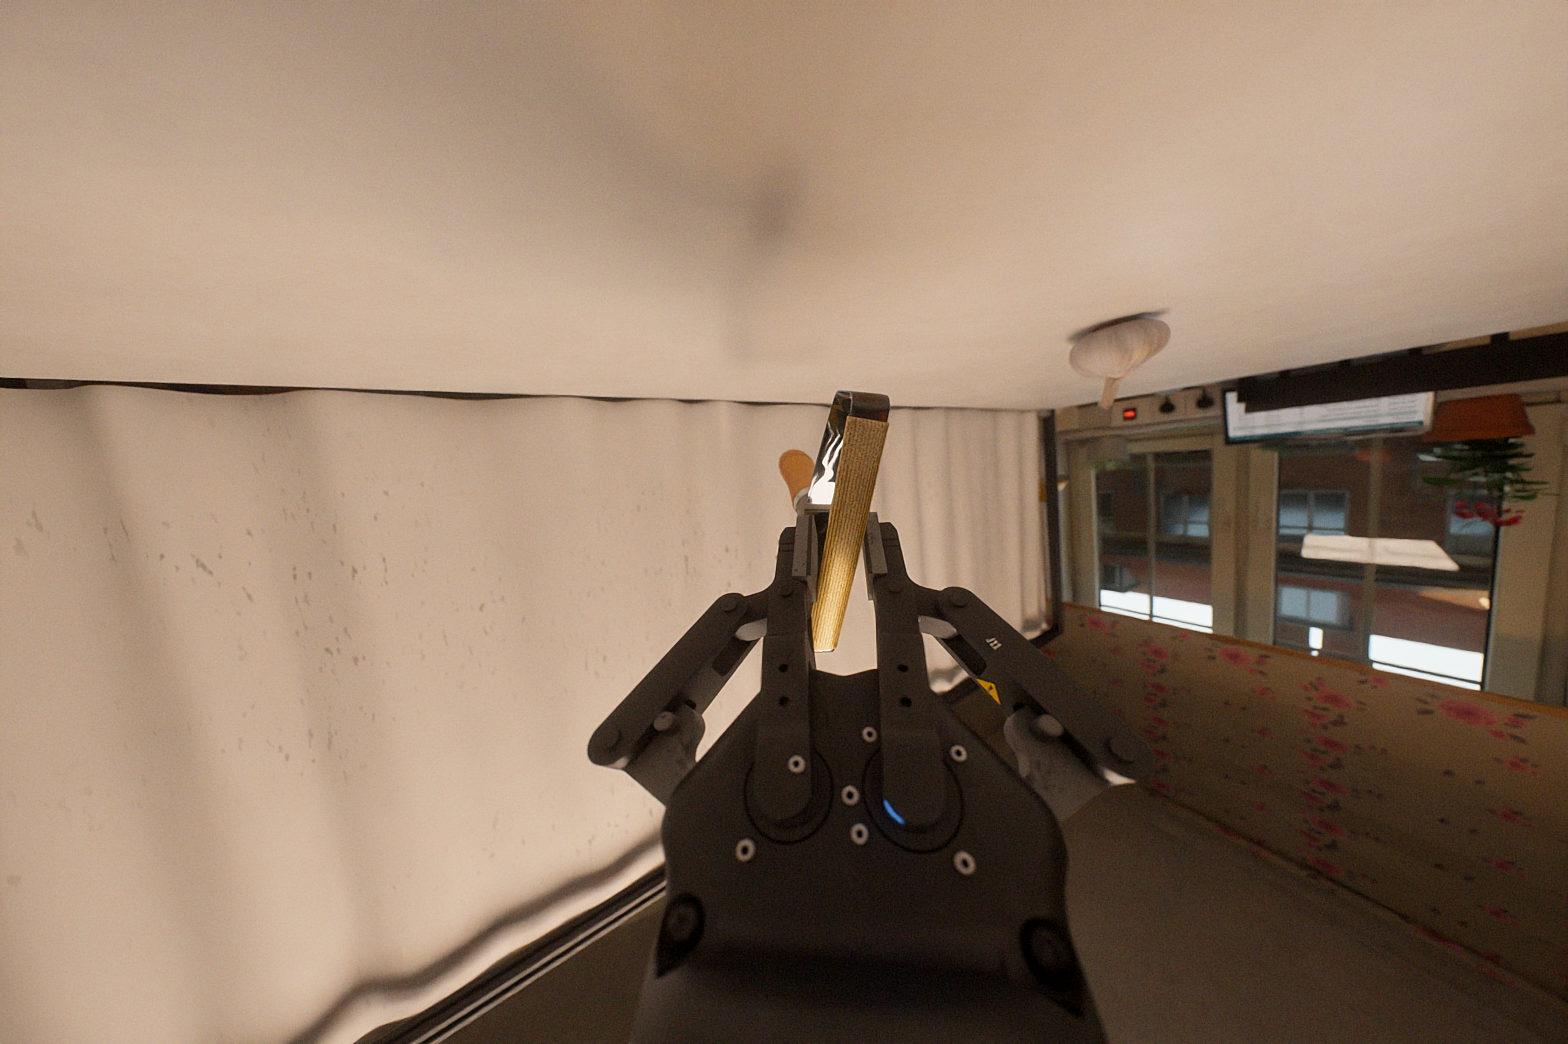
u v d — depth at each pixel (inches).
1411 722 38.14
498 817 13.92
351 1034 12.17
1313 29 3.38
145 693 9.90
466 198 4.45
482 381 11.43
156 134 3.42
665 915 2.75
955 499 28.32
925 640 26.73
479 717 13.54
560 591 14.49
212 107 3.24
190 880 10.36
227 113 3.30
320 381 10.21
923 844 2.81
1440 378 23.63
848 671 23.02
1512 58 3.82
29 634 9.03
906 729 3.23
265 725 11.03
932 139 4.19
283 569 11.25
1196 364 18.39
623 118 3.65
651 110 3.59
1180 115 4.16
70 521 9.37
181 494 9.99
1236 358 17.77
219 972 10.63
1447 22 3.42
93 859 9.58
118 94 3.08
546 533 14.23
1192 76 3.72
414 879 12.58
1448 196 6.13
